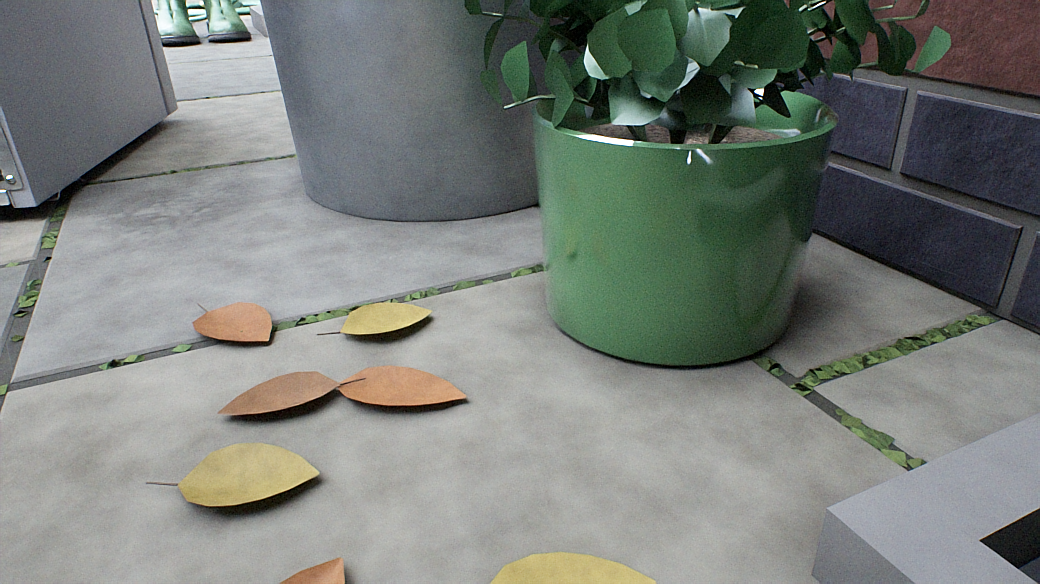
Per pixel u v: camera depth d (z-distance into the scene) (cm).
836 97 60.3
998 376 45.0
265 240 66.9
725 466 37.8
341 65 63.8
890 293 55.2
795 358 47.1
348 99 65.3
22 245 66.9
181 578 31.8
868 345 48.4
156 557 32.9
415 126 65.4
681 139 45.1
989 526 28.5
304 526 34.5
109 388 45.3
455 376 45.9
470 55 63.1
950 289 54.9
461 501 35.8
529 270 60.2
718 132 47.2
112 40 90.9
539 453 39.0
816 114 47.4
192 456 39.3
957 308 52.9
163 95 106.6
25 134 70.7
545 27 44.7
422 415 42.2
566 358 47.6
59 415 42.8
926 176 54.2
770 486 36.4
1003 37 47.1
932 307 53.1
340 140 68.0
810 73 45.8
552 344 49.2
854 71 58.6
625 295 44.2
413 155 66.8
